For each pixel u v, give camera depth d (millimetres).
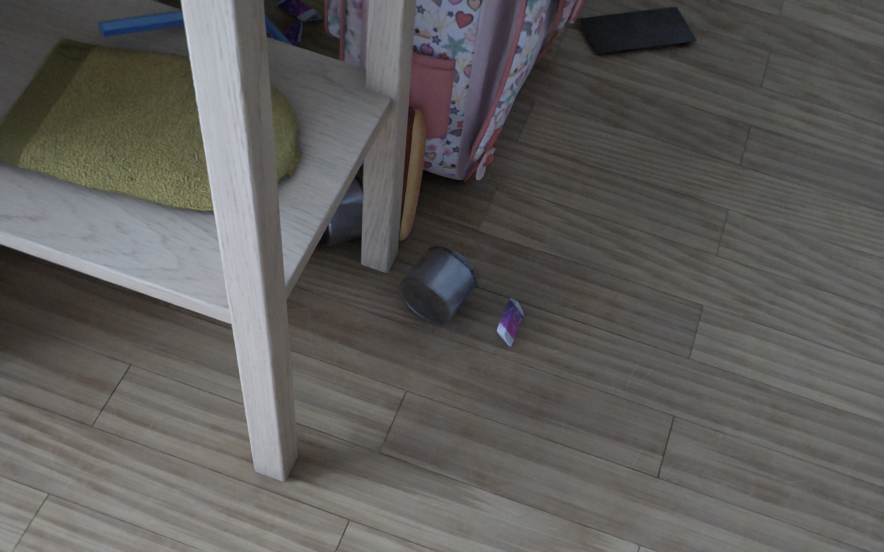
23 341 959
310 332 997
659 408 992
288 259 748
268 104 565
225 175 587
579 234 1099
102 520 874
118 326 979
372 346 996
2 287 988
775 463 973
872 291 1099
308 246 757
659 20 1289
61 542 861
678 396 1002
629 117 1202
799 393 1019
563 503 928
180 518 883
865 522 950
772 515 944
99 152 767
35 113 782
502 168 1138
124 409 933
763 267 1101
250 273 659
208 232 754
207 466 911
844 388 1027
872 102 1260
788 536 933
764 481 962
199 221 758
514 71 976
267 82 553
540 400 983
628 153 1170
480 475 934
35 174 766
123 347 967
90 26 855
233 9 485
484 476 934
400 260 1055
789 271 1101
